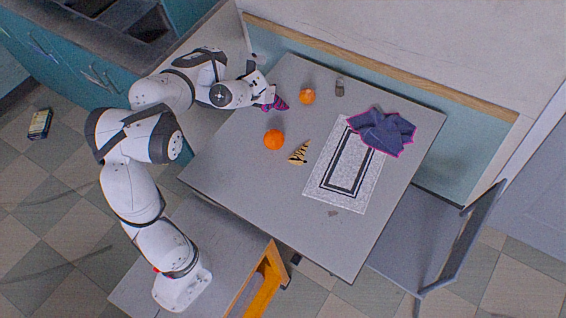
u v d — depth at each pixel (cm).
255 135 154.7
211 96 115.7
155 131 84.9
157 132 84.9
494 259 193.8
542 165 149.7
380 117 149.2
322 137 151.1
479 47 126.1
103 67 172.5
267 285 175.9
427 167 190.9
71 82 227.2
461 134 159.9
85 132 87.4
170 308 131.0
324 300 191.3
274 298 194.0
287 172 144.5
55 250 219.2
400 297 188.7
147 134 84.9
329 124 154.1
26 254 219.5
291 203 137.8
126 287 137.1
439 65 140.6
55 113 273.5
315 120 155.7
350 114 155.6
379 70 156.6
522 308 181.3
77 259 214.9
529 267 190.4
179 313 130.7
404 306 186.5
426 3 124.8
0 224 231.1
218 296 132.4
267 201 139.1
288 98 163.0
